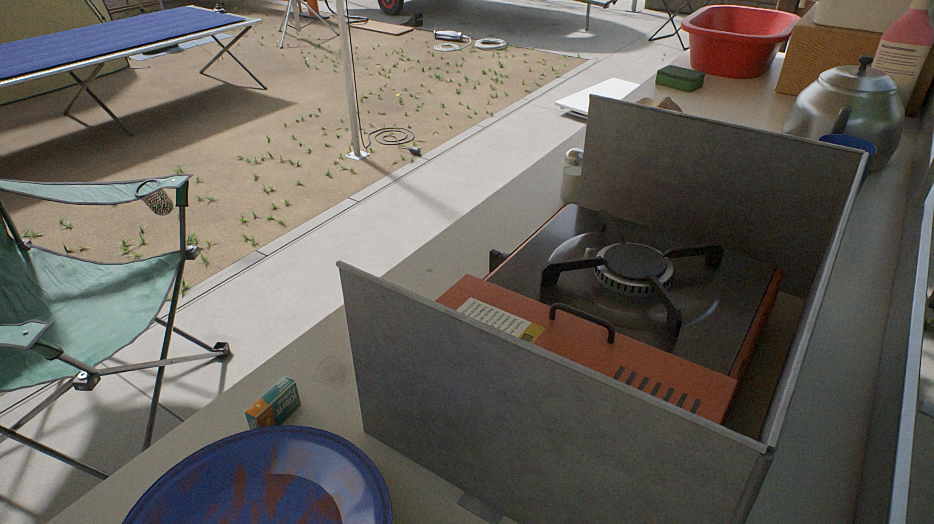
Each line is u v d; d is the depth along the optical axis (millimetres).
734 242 777
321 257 2256
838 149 658
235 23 3485
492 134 3211
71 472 1484
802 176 693
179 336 1894
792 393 362
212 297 2056
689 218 796
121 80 3924
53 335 1462
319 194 2660
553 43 4672
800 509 521
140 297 1543
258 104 3571
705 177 757
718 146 730
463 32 4937
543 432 430
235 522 488
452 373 458
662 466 379
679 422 354
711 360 558
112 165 2893
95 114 3434
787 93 1376
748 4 5156
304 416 604
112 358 1812
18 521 1377
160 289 1534
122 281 1599
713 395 499
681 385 508
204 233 2392
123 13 5457
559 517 470
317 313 1988
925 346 1864
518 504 494
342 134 3207
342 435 585
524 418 435
